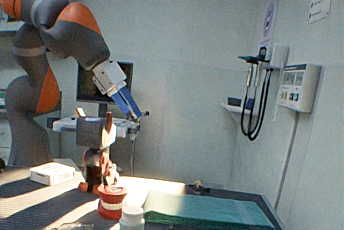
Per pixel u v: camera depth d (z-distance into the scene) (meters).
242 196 1.106
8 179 0.963
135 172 2.507
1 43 2.031
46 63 1.191
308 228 0.996
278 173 1.350
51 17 0.859
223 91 2.243
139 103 2.276
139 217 0.625
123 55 2.119
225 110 2.304
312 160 1.013
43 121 1.991
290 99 1.100
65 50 0.829
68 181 1.011
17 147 1.312
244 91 2.242
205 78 2.201
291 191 1.179
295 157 1.168
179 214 0.826
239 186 2.113
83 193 0.933
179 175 2.522
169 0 1.955
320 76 0.977
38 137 1.329
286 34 1.361
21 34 1.047
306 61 1.109
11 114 1.250
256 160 1.742
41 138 1.343
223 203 0.943
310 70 0.976
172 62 2.149
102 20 2.005
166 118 2.327
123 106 0.987
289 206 1.180
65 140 2.383
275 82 1.498
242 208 0.931
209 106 2.291
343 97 0.823
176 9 1.985
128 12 1.987
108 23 2.017
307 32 1.102
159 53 2.121
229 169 2.503
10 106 1.233
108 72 0.879
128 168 2.492
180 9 1.985
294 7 1.255
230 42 2.088
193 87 2.230
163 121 2.335
